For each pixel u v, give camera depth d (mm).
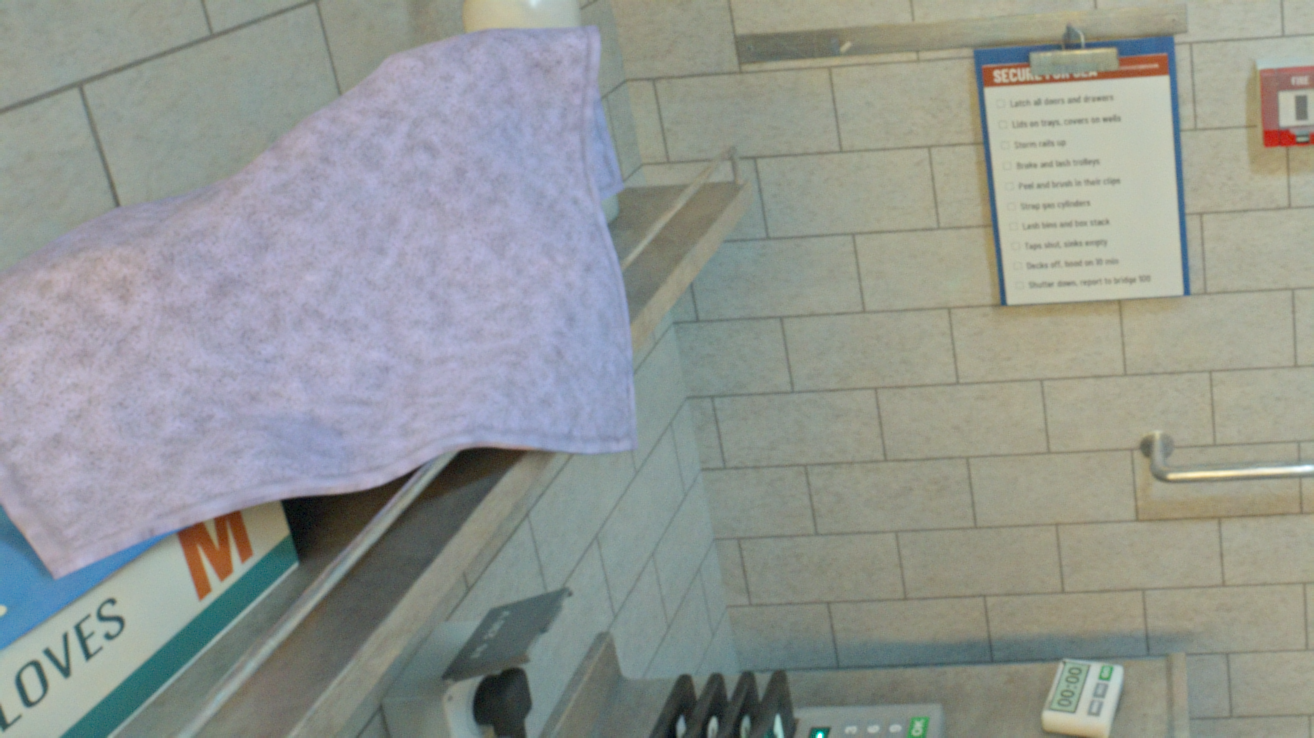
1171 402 1505
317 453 585
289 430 594
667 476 1457
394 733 928
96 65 714
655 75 1414
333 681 515
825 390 1519
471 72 736
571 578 1217
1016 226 1419
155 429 568
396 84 705
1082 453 1529
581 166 800
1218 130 1407
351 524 621
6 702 452
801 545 1582
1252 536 1553
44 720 465
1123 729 1162
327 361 639
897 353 1501
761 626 1619
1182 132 1409
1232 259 1450
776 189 1447
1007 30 1379
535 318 723
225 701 461
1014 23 1376
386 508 566
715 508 1572
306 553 601
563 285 752
